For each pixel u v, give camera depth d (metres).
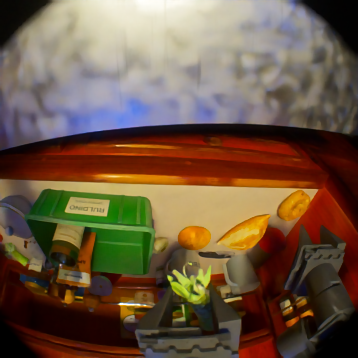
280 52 0.187
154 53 0.186
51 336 0.347
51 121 0.219
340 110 0.241
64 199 0.315
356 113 0.243
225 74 0.209
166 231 0.442
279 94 0.227
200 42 0.182
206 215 0.421
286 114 0.247
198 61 0.197
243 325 0.685
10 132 0.212
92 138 0.365
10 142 0.222
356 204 0.353
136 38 0.172
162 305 0.178
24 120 0.208
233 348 0.139
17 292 0.518
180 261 0.461
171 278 0.224
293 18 0.151
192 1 0.146
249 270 0.651
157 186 0.356
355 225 0.311
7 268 0.466
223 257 0.535
